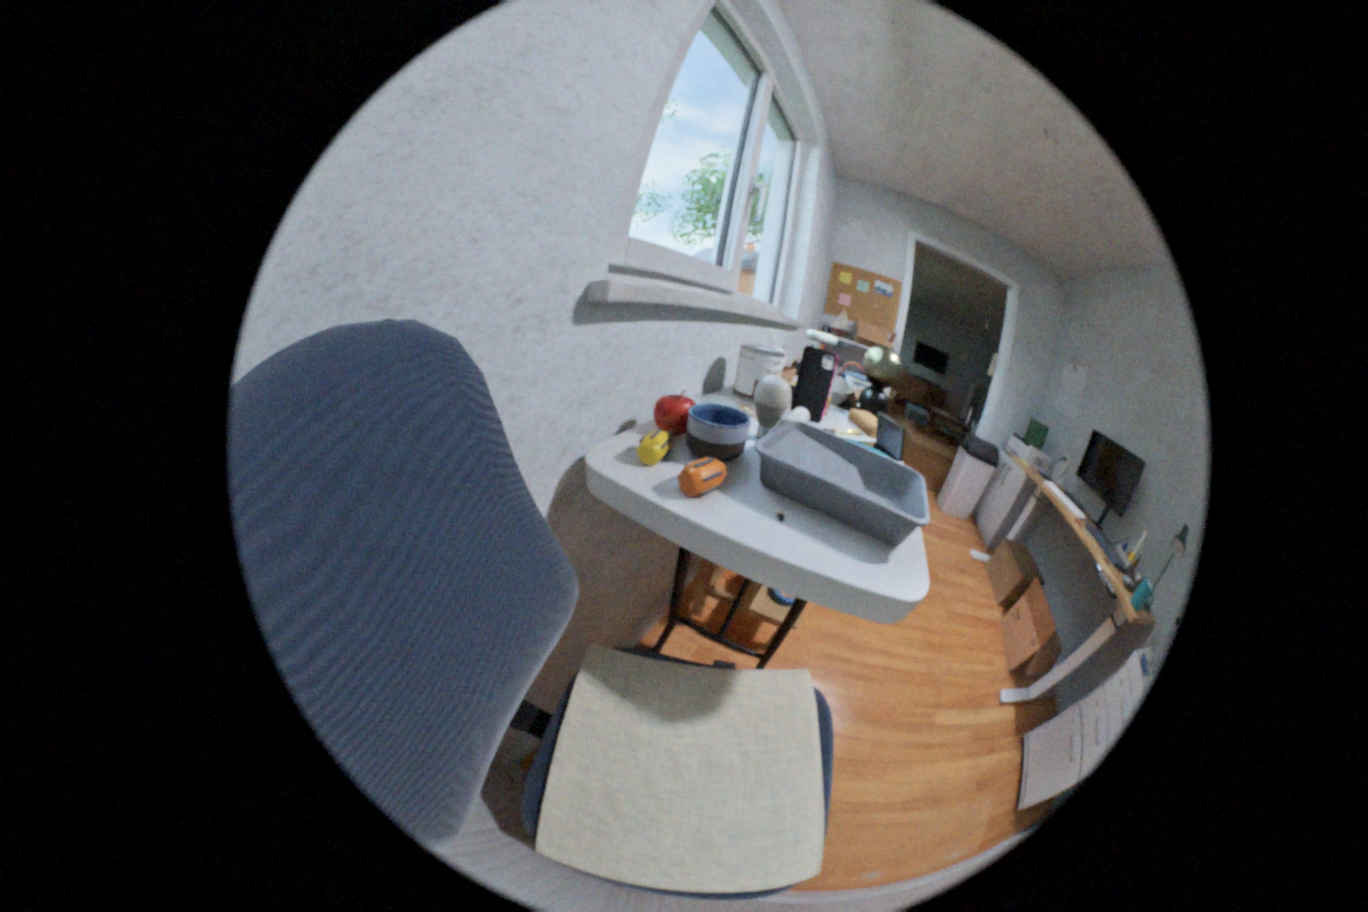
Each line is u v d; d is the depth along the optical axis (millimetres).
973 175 468
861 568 235
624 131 161
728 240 670
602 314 318
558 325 264
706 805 124
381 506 64
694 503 298
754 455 414
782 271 1167
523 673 158
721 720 260
